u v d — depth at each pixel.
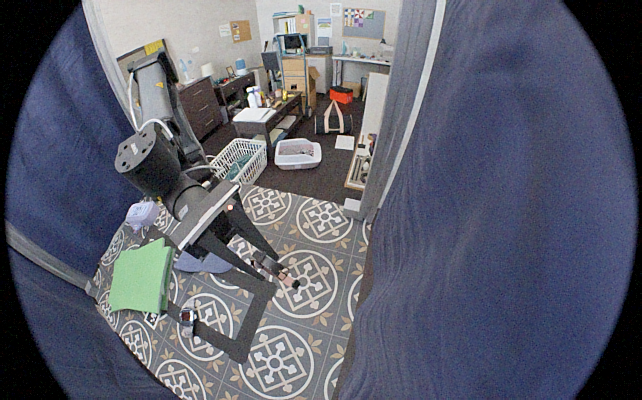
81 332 0.124
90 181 0.297
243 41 2.515
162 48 0.190
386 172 0.316
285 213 0.478
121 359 0.175
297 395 0.229
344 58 2.507
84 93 0.189
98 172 0.320
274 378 0.248
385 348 0.135
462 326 0.055
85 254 0.293
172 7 1.004
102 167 0.332
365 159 1.825
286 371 0.258
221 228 0.203
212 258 0.391
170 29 1.198
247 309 0.329
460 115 0.105
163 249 0.366
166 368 0.222
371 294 0.324
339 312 0.330
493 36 0.050
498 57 0.054
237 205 0.196
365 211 0.439
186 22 1.335
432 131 0.161
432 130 0.161
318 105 2.780
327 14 2.291
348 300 0.344
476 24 0.061
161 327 0.278
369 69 2.997
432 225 0.154
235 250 0.410
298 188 1.615
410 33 0.143
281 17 2.286
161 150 0.146
